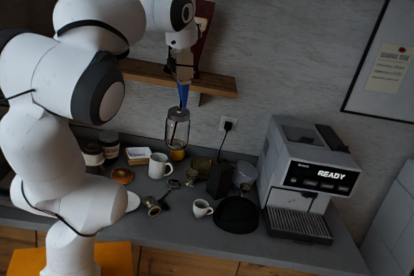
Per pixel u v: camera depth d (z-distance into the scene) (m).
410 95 1.490
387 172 1.691
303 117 1.571
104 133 1.457
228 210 1.250
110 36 0.527
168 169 1.524
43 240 1.169
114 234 1.115
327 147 1.241
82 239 0.736
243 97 1.536
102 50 0.517
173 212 1.264
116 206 0.703
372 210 1.802
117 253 1.028
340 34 1.396
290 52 1.436
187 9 0.806
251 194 1.462
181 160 1.615
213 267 1.202
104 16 0.506
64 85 0.466
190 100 1.552
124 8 0.548
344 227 1.371
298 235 1.217
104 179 0.729
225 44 1.430
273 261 1.143
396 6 1.329
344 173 1.129
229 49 1.439
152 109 1.580
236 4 1.356
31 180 0.548
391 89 1.479
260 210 1.371
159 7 0.774
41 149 0.495
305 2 1.345
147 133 1.639
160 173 1.424
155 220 1.208
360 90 1.487
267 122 1.589
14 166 0.521
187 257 1.184
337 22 1.375
